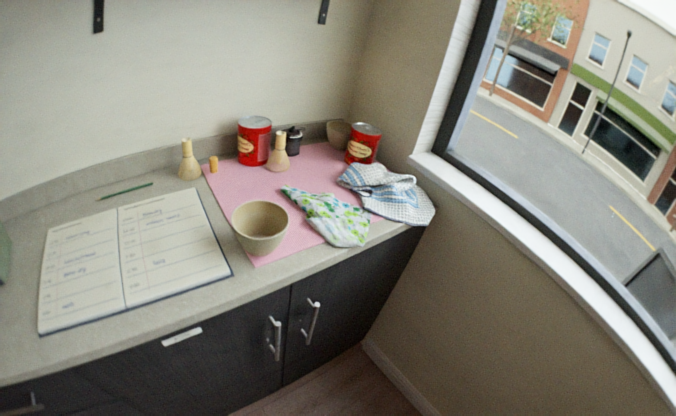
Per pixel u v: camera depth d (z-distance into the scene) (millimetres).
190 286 400
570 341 498
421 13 601
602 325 408
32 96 295
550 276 516
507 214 641
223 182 630
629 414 312
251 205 493
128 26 376
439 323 868
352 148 767
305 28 645
